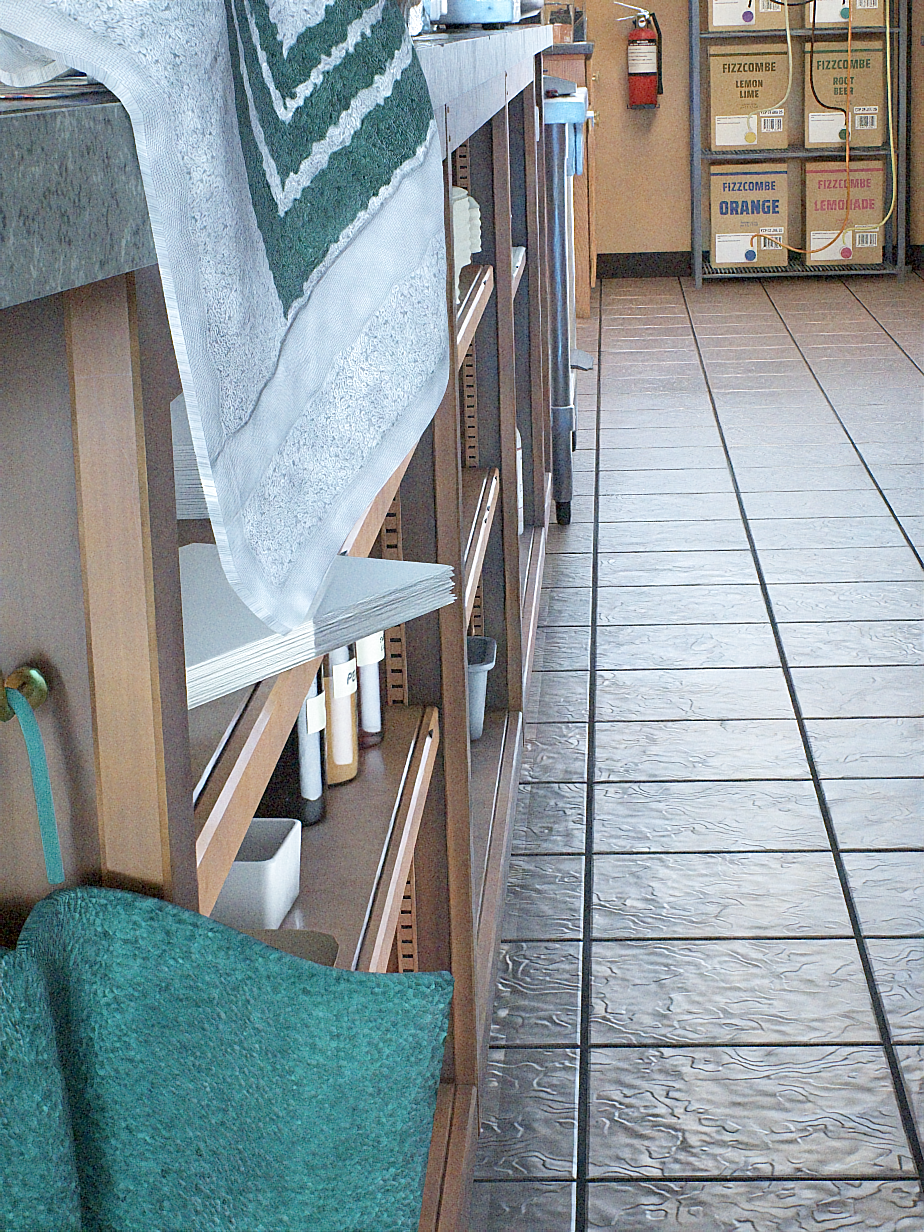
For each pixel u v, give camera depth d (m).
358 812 1.772
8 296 0.495
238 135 0.614
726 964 2.795
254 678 1.102
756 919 2.929
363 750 1.922
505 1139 2.378
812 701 3.842
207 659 1.068
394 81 0.681
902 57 9.364
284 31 0.650
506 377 3.141
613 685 3.971
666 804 3.367
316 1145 0.670
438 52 1.548
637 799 3.393
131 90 0.551
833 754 3.569
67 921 0.668
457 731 2.040
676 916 2.948
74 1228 0.657
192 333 0.588
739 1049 2.565
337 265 0.666
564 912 2.974
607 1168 2.310
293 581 0.644
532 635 3.682
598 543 5.042
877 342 7.914
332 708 1.818
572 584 4.686
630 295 9.459
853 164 9.631
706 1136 2.369
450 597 1.236
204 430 0.600
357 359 0.672
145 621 0.675
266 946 0.660
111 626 0.676
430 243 0.692
